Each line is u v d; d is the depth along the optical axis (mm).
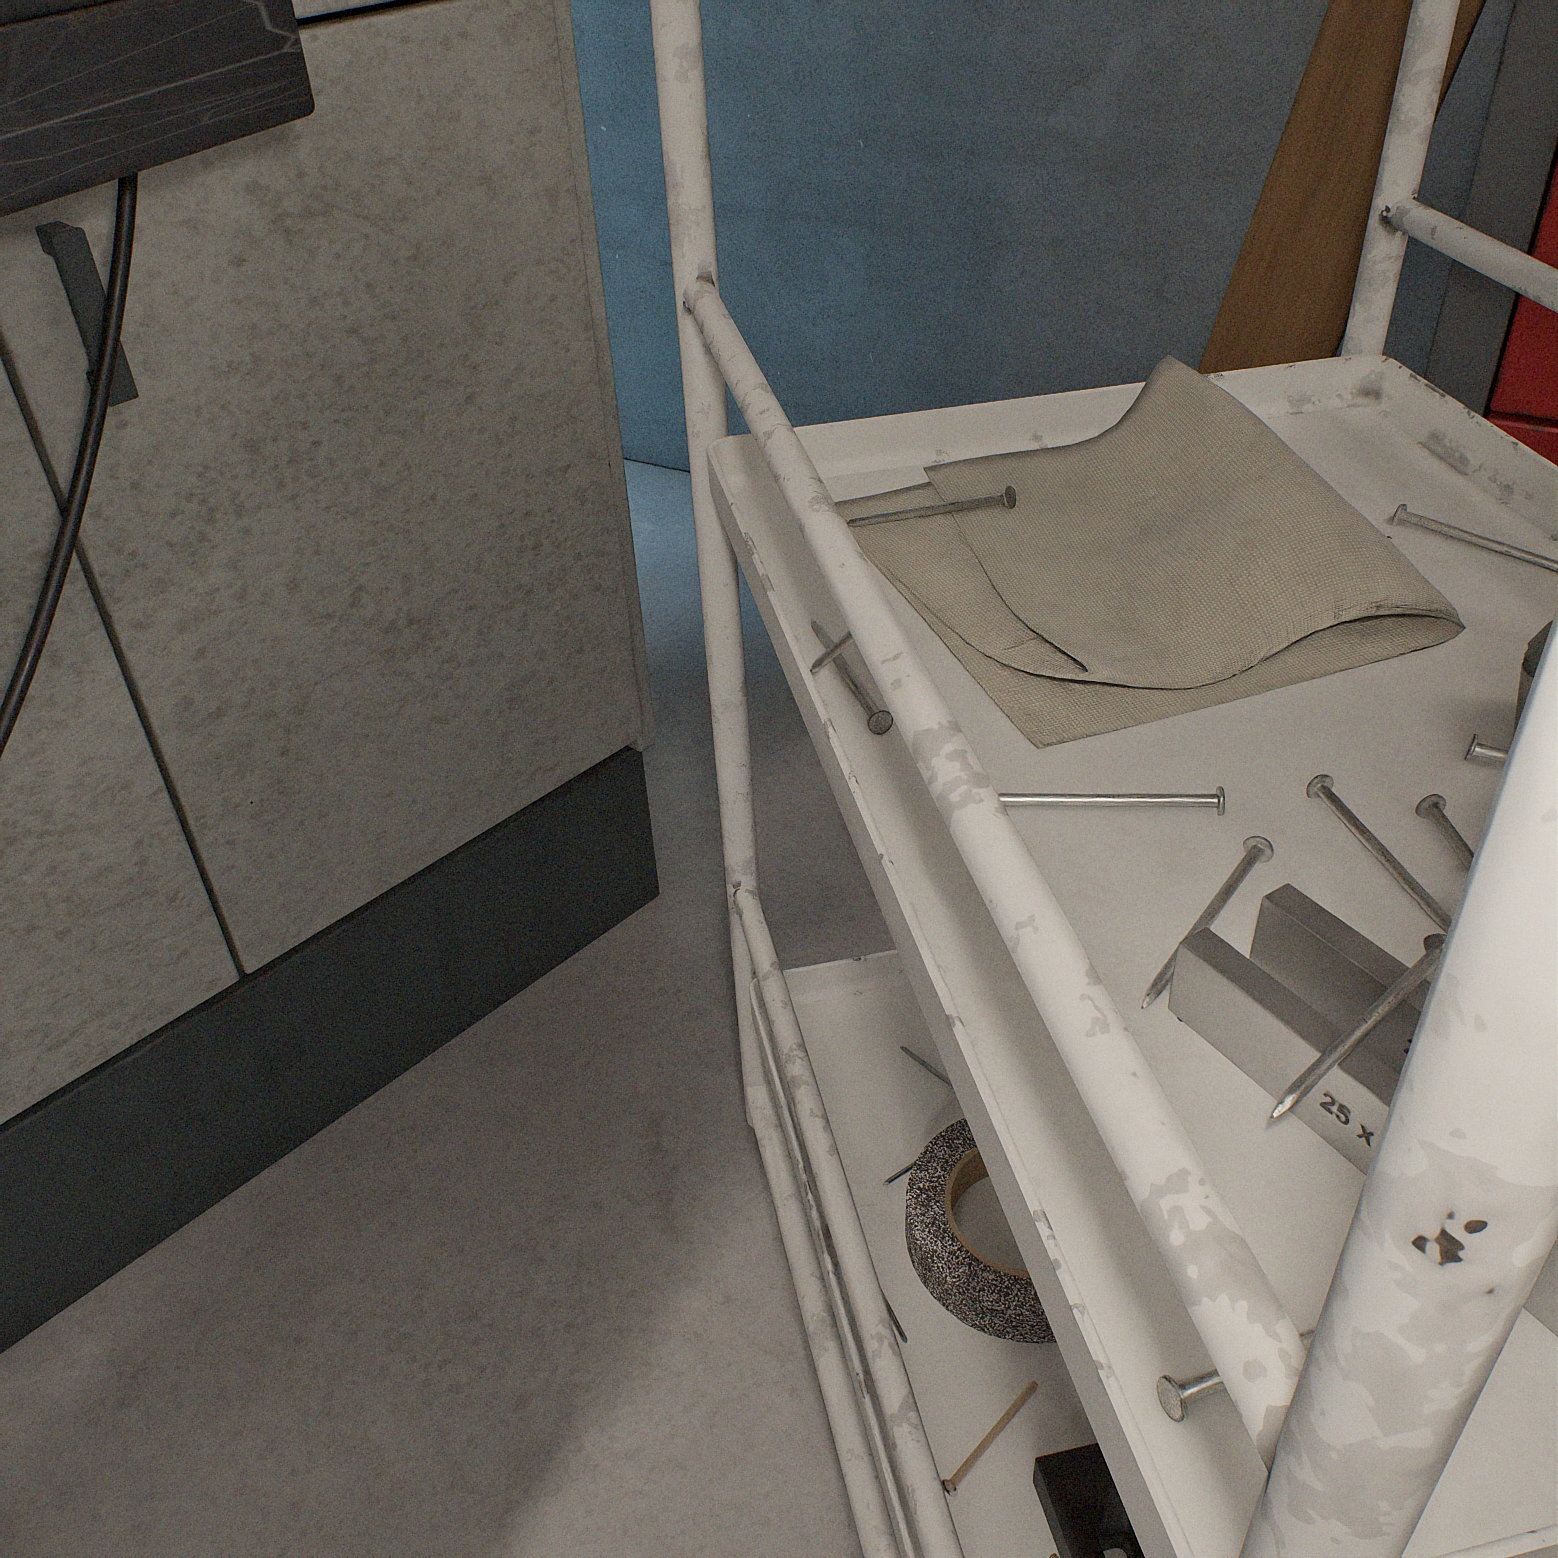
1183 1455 286
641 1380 875
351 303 772
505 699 972
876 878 412
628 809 1146
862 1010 839
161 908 837
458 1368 886
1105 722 482
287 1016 968
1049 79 1388
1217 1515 276
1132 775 462
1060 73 1380
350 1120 1045
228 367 735
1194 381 607
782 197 1594
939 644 529
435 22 743
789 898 1216
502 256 830
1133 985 388
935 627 532
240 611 797
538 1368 884
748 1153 1006
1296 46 1271
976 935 406
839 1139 766
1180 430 600
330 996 990
